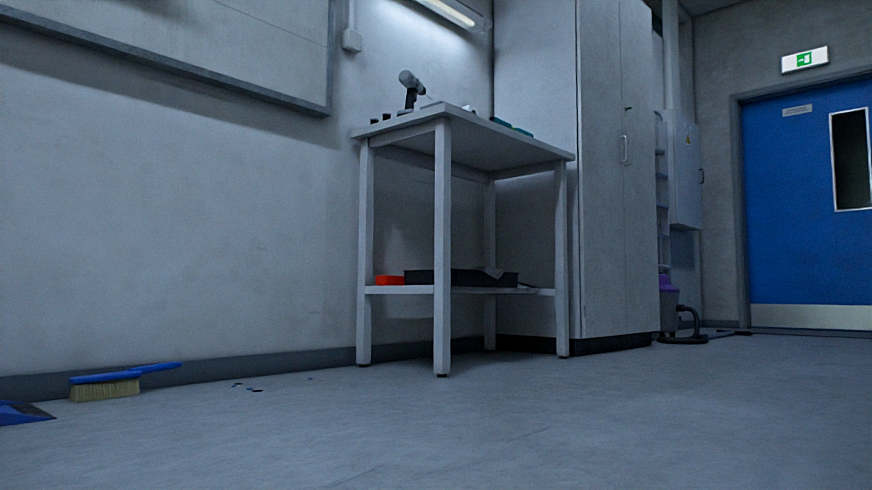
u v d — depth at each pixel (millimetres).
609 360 2377
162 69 1677
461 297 2665
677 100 4917
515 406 1357
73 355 1474
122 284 1570
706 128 5388
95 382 1438
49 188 1457
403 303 2376
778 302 5027
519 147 2303
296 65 1984
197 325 1718
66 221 1480
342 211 2161
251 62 1853
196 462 892
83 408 1320
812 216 4910
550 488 778
